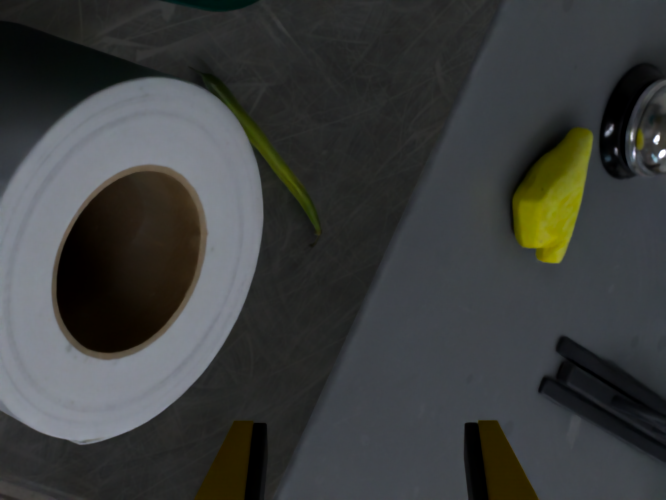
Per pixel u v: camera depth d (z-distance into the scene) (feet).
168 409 3.104
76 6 2.694
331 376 3.709
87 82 2.334
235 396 3.227
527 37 3.862
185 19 2.868
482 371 4.108
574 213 3.991
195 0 2.372
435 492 4.108
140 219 2.600
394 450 3.939
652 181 4.428
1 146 2.279
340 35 3.156
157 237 2.580
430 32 3.341
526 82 3.908
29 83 2.352
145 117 2.373
